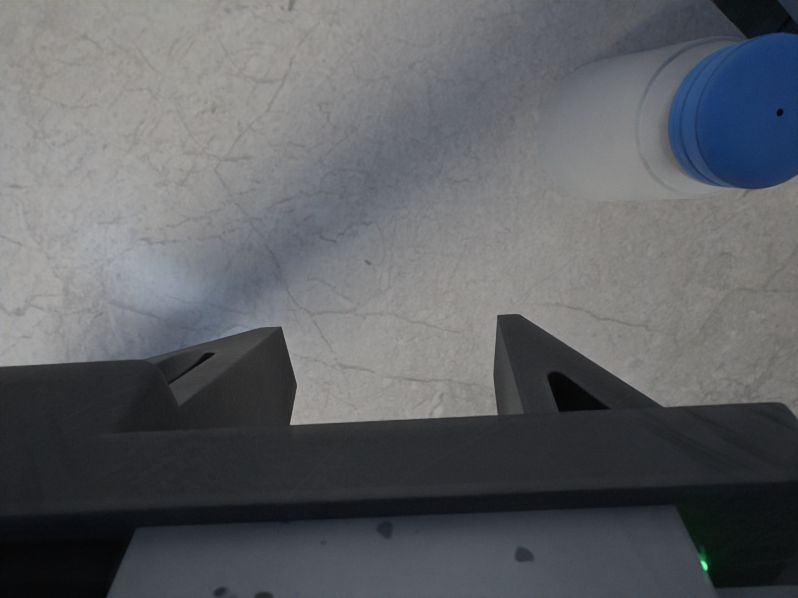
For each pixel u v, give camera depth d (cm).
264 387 8.3
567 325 25.8
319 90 22.5
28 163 22.9
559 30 22.1
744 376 26.9
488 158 23.5
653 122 15.2
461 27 21.9
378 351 25.9
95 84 22.1
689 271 25.2
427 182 23.7
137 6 21.4
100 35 21.6
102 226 23.8
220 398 6.5
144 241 24.0
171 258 24.3
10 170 23.0
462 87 22.6
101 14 21.4
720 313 25.9
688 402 27.2
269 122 22.8
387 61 22.2
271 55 22.0
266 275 24.7
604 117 17.2
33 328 25.1
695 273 25.3
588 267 25.0
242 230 24.0
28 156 22.9
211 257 24.3
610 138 17.0
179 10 21.5
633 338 26.1
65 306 24.8
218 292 24.8
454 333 25.8
